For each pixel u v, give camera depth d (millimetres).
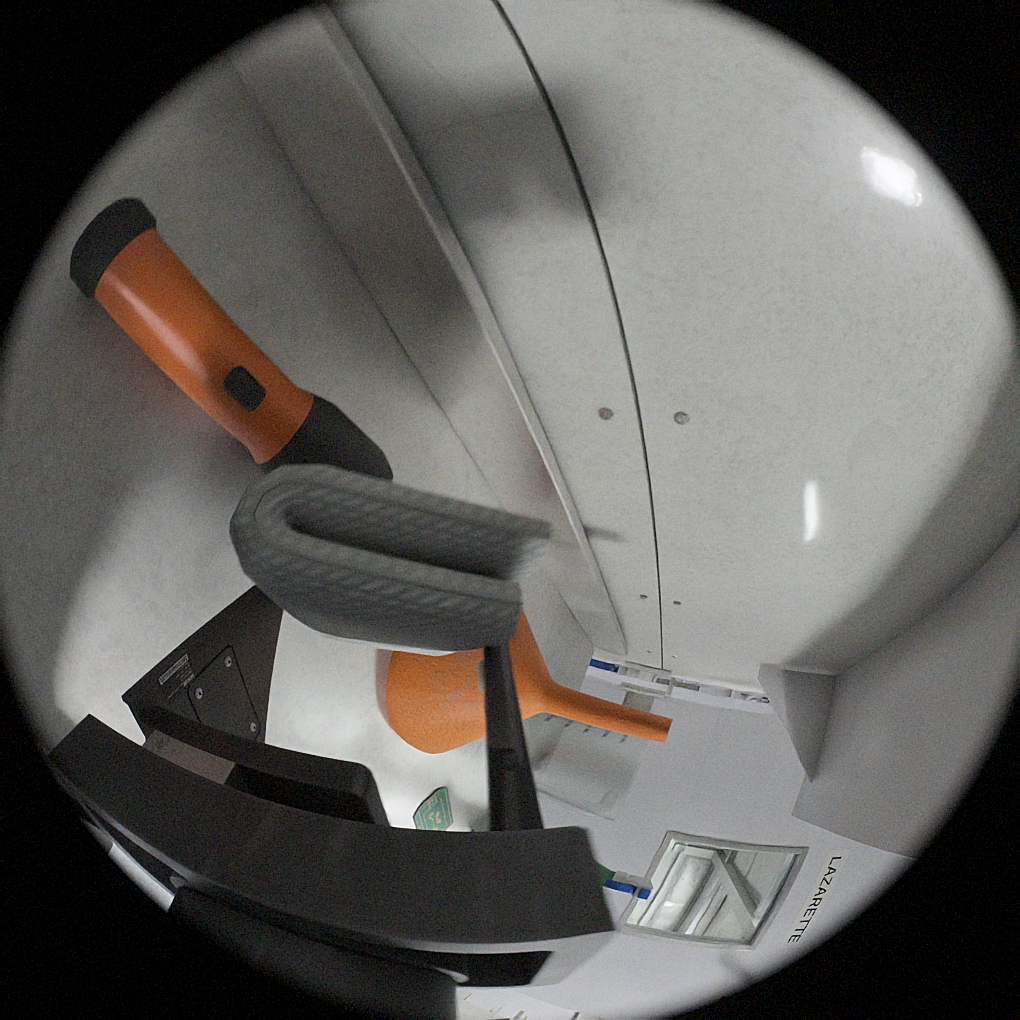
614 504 294
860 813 168
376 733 221
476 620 71
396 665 228
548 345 194
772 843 407
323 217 142
